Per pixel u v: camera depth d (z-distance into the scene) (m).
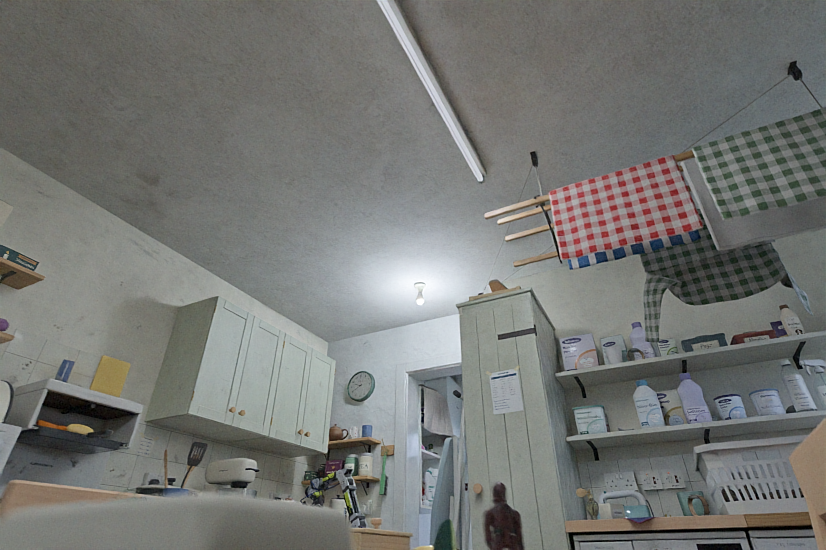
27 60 1.816
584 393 2.661
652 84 1.922
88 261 2.434
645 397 2.320
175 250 2.931
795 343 2.150
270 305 3.569
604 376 2.526
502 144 2.196
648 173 1.670
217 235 2.798
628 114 2.051
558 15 1.676
